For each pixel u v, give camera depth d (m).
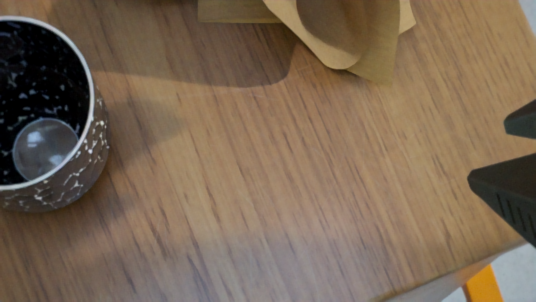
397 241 0.598
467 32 0.619
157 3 0.624
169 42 0.620
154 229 0.600
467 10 0.622
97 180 0.606
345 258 0.596
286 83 0.615
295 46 0.619
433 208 0.601
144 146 0.609
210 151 0.608
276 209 0.602
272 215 0.601
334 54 0.592
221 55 0.618
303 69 0.616
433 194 0.602
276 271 0.595
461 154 0.606
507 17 0.621
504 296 1.409
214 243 0.598
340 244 0.598
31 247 0.599
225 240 0.599
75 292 0.594
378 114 0.611
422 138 0.608
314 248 0.597
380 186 0.603
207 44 0.619
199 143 0.609
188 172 0.606
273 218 0.601
